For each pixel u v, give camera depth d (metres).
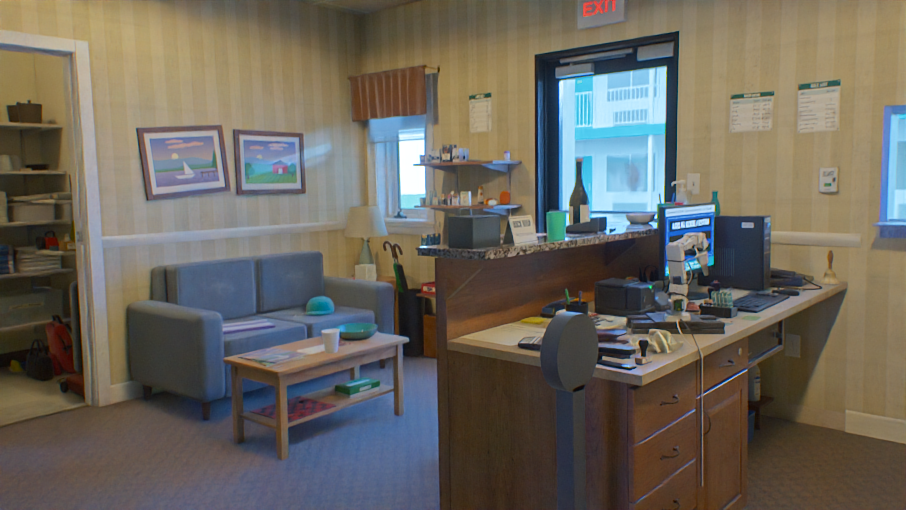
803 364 3.796
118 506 2.980
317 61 5.408
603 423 2.045
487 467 2.334
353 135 5.701
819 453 3.408
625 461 2.011
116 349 4.383
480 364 2.318
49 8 4.031
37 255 5.156
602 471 2.060
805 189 3.719
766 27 3.778
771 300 3.023
